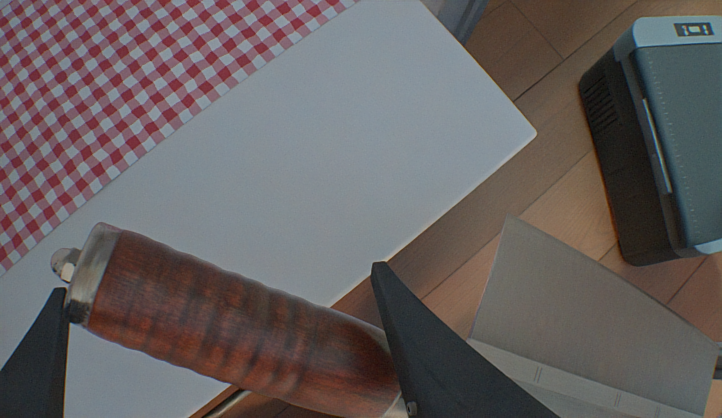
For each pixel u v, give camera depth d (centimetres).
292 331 16.5
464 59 44.9
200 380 39.7
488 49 130.0
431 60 44.8
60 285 40.2
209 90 43.3
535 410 14.1
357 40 44.7
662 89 99.5
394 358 16.5
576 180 125.8
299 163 42.8
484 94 44.5
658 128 99.3
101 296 14.8
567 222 124.0
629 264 123.2
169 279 15.6
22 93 42.4
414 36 45.0
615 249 123.6
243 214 41.9
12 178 41.3
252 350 16.0
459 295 120.0
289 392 16.7
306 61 44.2
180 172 42.2
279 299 17.0
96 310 14.9
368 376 17.0
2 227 40.6
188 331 15.5
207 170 42.3
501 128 44.1
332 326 17.1
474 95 44.5
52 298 16.1
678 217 97.4
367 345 17.3
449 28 111.8
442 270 120.7
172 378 39.6
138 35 43.7
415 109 44.0
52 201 41.2
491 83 44.7
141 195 41.7
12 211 40.9
